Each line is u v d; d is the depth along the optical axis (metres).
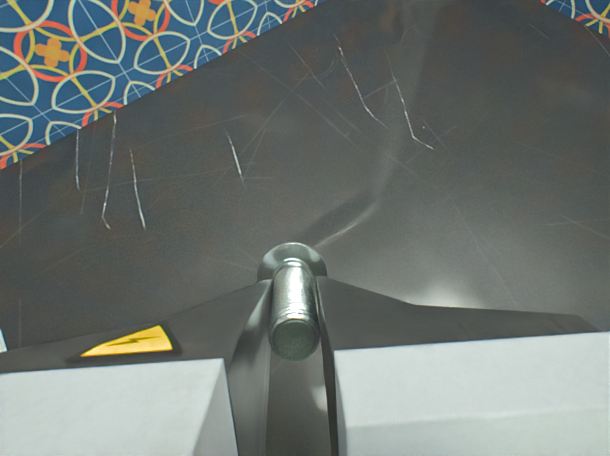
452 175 0.310
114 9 0.307
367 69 0.377
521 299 0.259
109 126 0.362
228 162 0.332
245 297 0.080
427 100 0.352
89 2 0.293
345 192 0.309
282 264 0.111
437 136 0.331
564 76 0.355
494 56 0.374
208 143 0.344
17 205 0.325
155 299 0.276
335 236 0.291
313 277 0.114
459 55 0.378
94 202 0.321
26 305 0.280
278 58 0.393
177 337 0.053
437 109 0.346
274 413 0.235
